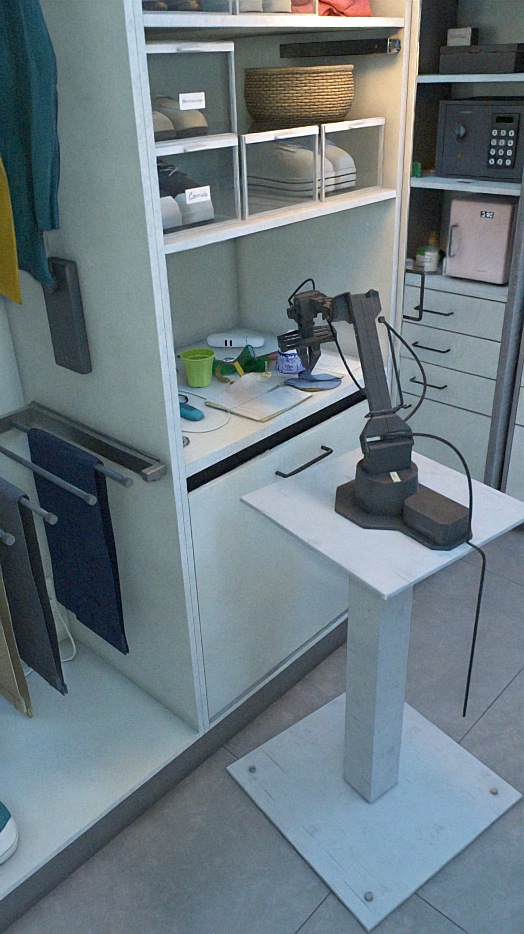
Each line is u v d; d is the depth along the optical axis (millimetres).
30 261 1405
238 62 2066
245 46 2030
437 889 1699
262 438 1789
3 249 1268
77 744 1954
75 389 1748
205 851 1801
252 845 1810
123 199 1371
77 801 1802
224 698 2010
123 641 1845
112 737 1970
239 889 1715
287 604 2098
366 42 1741
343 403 2049
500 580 2681
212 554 1783
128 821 1862
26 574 1599
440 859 1749
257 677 2099
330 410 2014
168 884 1732
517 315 2556
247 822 1865
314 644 2282
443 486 1592
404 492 1463
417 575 1324
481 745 2047
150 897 1706
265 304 2340
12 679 1638
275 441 1878
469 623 2485
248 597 1947
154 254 1386
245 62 2050
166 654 1933
